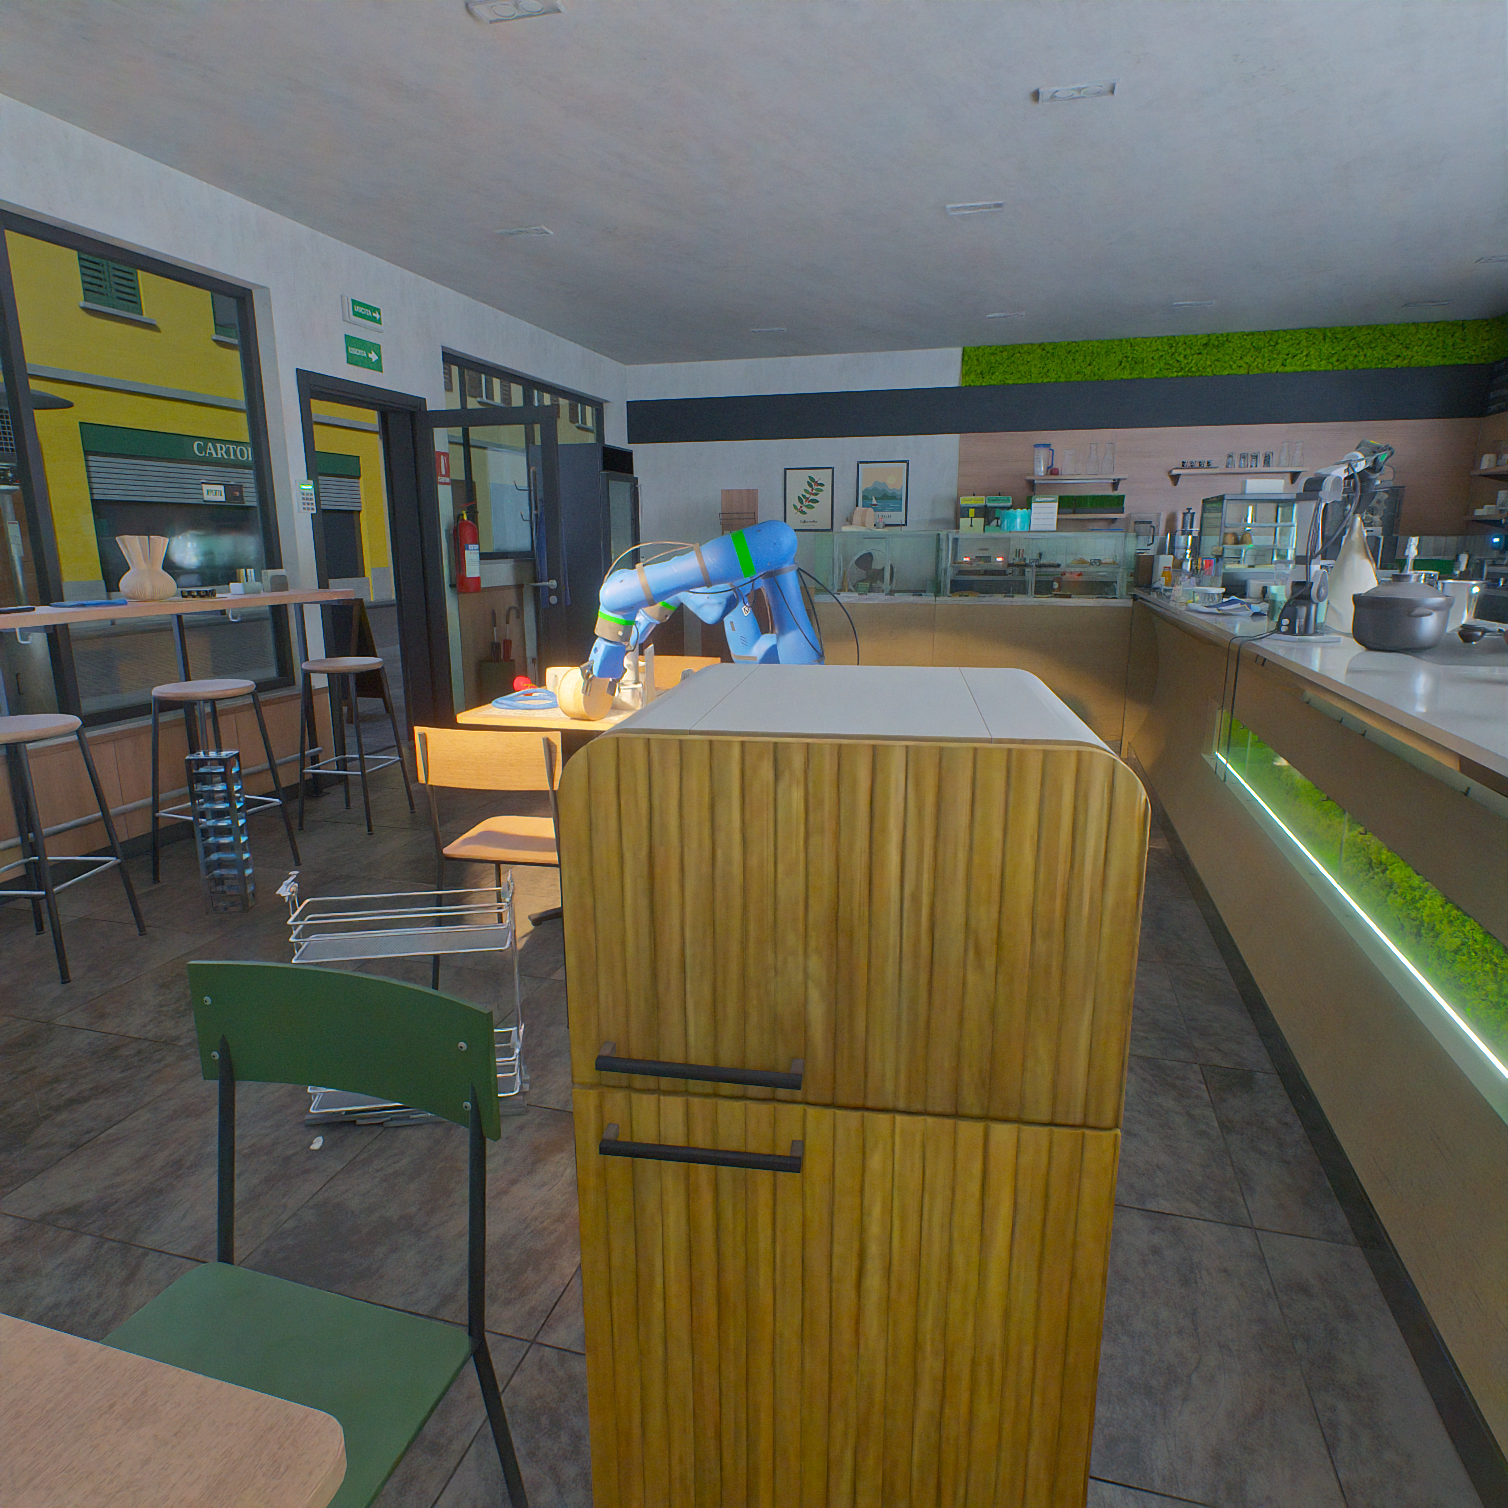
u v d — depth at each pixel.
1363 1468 1.338
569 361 7.401
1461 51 3.016
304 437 4.723
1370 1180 1.762
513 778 2.418
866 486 8.098
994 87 3.249
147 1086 2.281
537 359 6.922
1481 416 6.830
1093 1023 0.884
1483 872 1.589
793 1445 1.038
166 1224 1.821
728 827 0.893
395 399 5.382
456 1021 1.006
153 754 3.542
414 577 5.839
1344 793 2.305
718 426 8.310
